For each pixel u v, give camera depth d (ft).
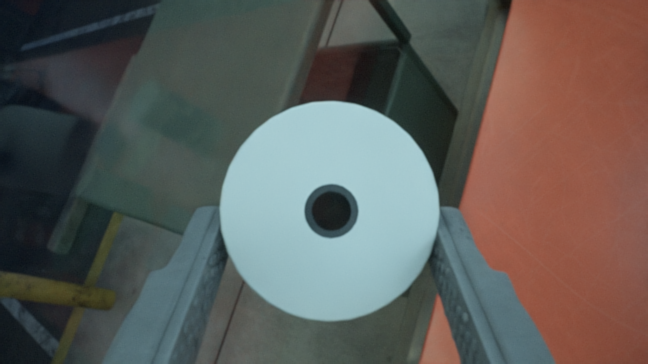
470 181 1.358
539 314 1.118
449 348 1.219
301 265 0.427
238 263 0.423
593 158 1.173
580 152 1.197
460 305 0.361
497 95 1.406
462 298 0.356
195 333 0.352
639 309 1.002
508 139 1.333
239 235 0.423
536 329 0.320
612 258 1.068
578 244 1.122
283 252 0.426
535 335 0.314
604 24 1.282
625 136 1.145
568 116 1.250
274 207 0.426
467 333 0.337
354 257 0.430
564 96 1.277
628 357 0.983
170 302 0.343
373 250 0.432
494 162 1.333
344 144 0.432
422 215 0.436
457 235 0.425
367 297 0.430
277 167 0.427
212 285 0.405
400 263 0.433
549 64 1.339
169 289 0.355
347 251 0.430
